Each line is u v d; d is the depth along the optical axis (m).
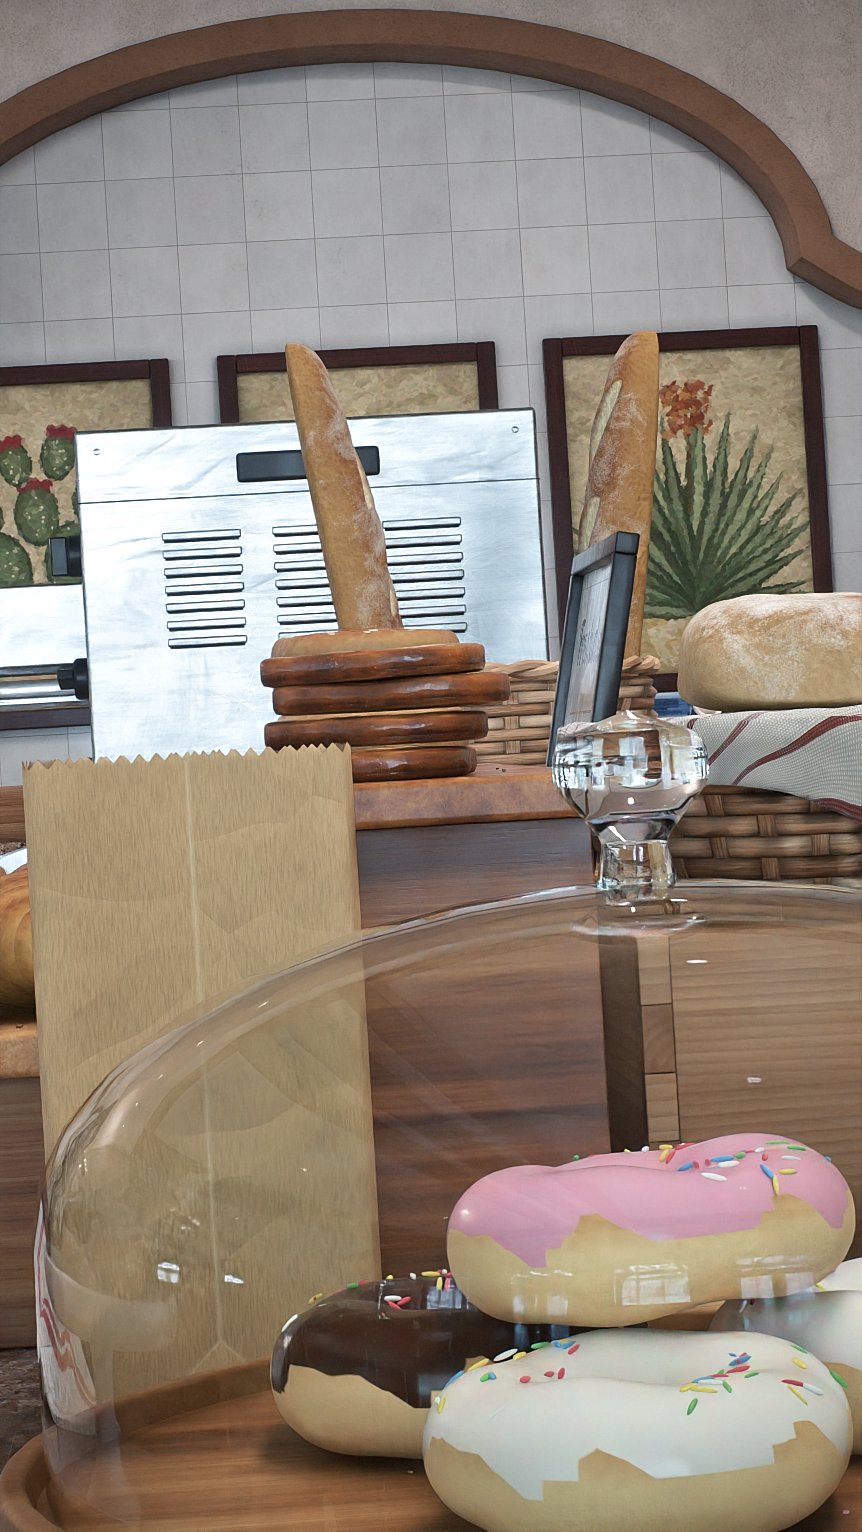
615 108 9.594
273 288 9.542
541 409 9.584
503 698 1.217
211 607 2.965
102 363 9.475
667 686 9.566
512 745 2.278
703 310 9.609
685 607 9.586
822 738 1.235
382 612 2.363
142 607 2.965
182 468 2.967
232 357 9.496
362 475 2.384
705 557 9.589
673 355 9.583
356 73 9.553
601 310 9.593
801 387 9.603
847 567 9.634
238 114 9.535
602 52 9.356
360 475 2.383
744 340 9.576
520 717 2.278
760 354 9.597
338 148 9.551
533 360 9.583
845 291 9.470
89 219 9.512
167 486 2.966
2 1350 1.170
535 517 2.984
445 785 1.157
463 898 1.179
